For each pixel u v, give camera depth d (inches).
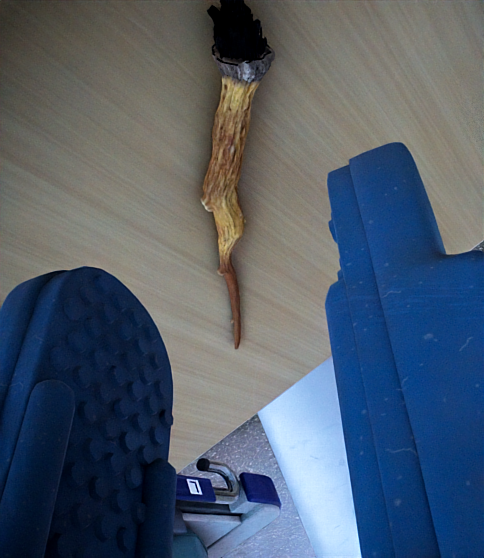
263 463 88.59
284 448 24.74
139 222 5.68
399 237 2.38
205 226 6.08
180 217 5.85
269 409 25.74
